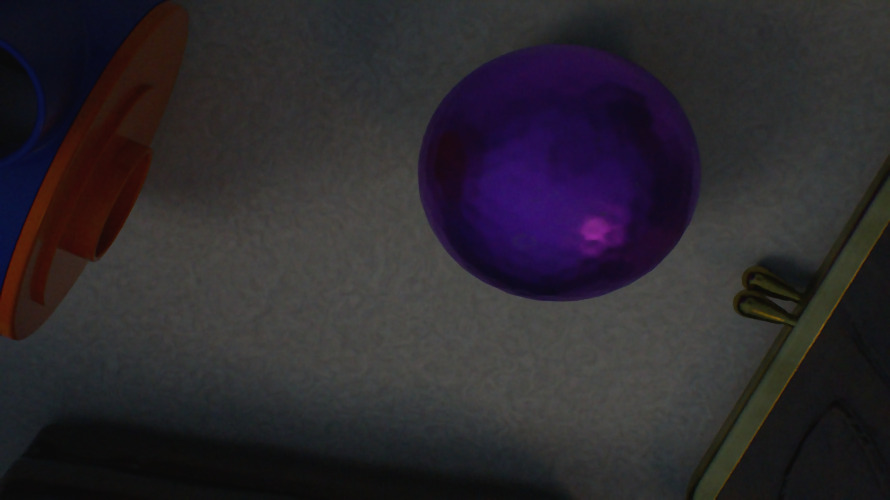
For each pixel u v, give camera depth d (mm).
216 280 279
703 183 262
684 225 234
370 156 266
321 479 280
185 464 280
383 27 257
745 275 262
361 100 262
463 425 285
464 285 274
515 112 223
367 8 256
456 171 227
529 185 221
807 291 260
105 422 293
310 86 262
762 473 270
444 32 256
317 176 269
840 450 262
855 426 261
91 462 279
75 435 284
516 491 283
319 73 261
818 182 260
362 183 268
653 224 227
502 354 279
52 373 290
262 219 273
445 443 287
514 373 280
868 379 258
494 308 275
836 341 260
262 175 269
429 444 288
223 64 262
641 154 223
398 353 281
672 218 229
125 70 214
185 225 275
